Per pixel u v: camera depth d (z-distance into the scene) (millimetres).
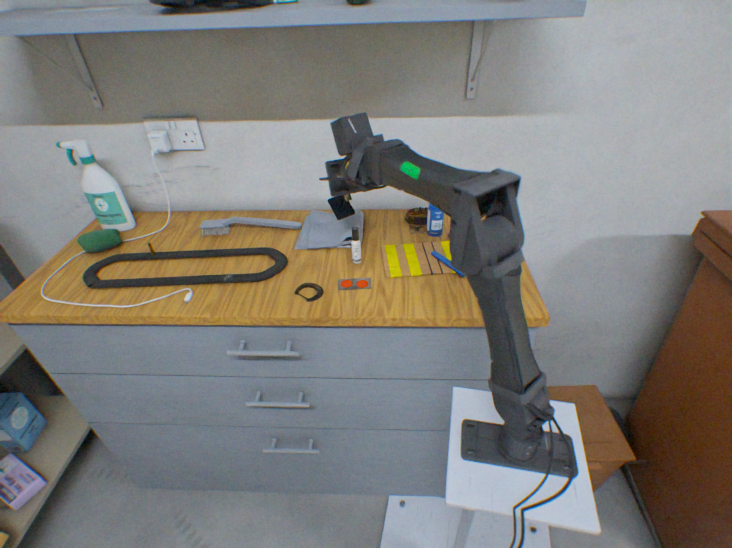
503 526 790
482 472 678
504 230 557
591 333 1508
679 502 1170
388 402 1062
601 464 1182
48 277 1000
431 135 1086
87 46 985
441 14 684
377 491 1372
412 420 1108
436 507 1399
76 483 1510
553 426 739
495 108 1038
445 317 852
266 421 1140
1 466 1356
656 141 1072
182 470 1338
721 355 995
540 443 704
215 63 998
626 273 1336
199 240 1113
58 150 1151
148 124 1087
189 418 1147
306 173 1166
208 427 1171
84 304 910
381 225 1144
